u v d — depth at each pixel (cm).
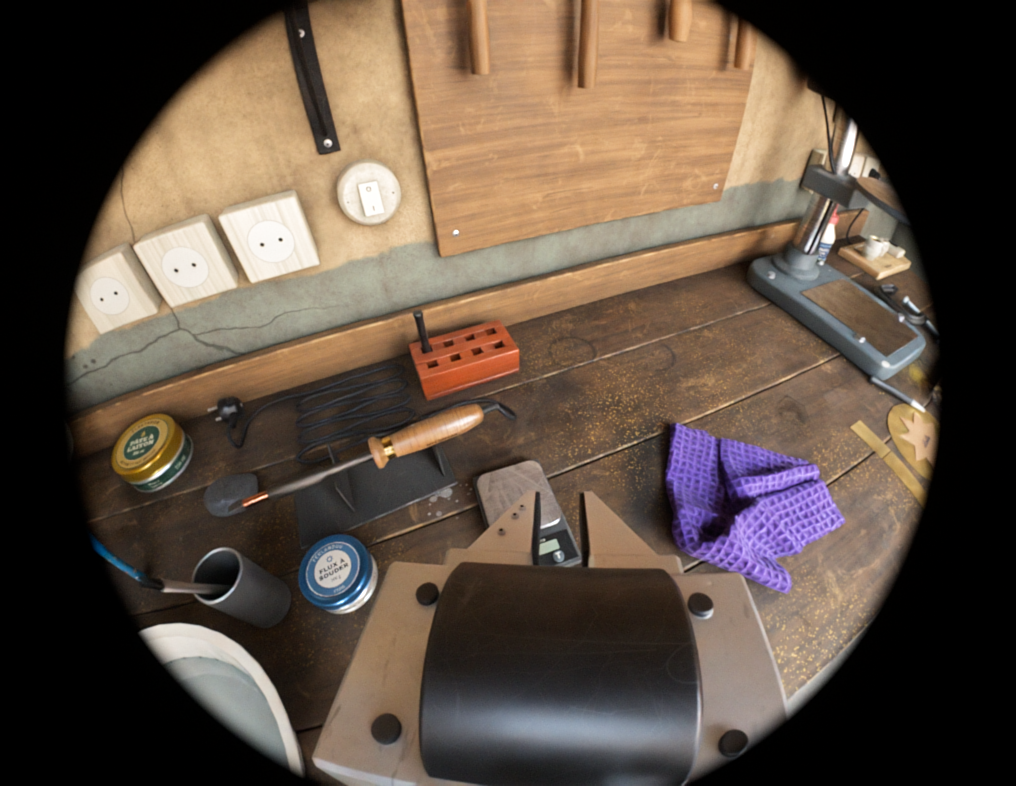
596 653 6.2
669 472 42.3
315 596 32.3
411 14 31.6
